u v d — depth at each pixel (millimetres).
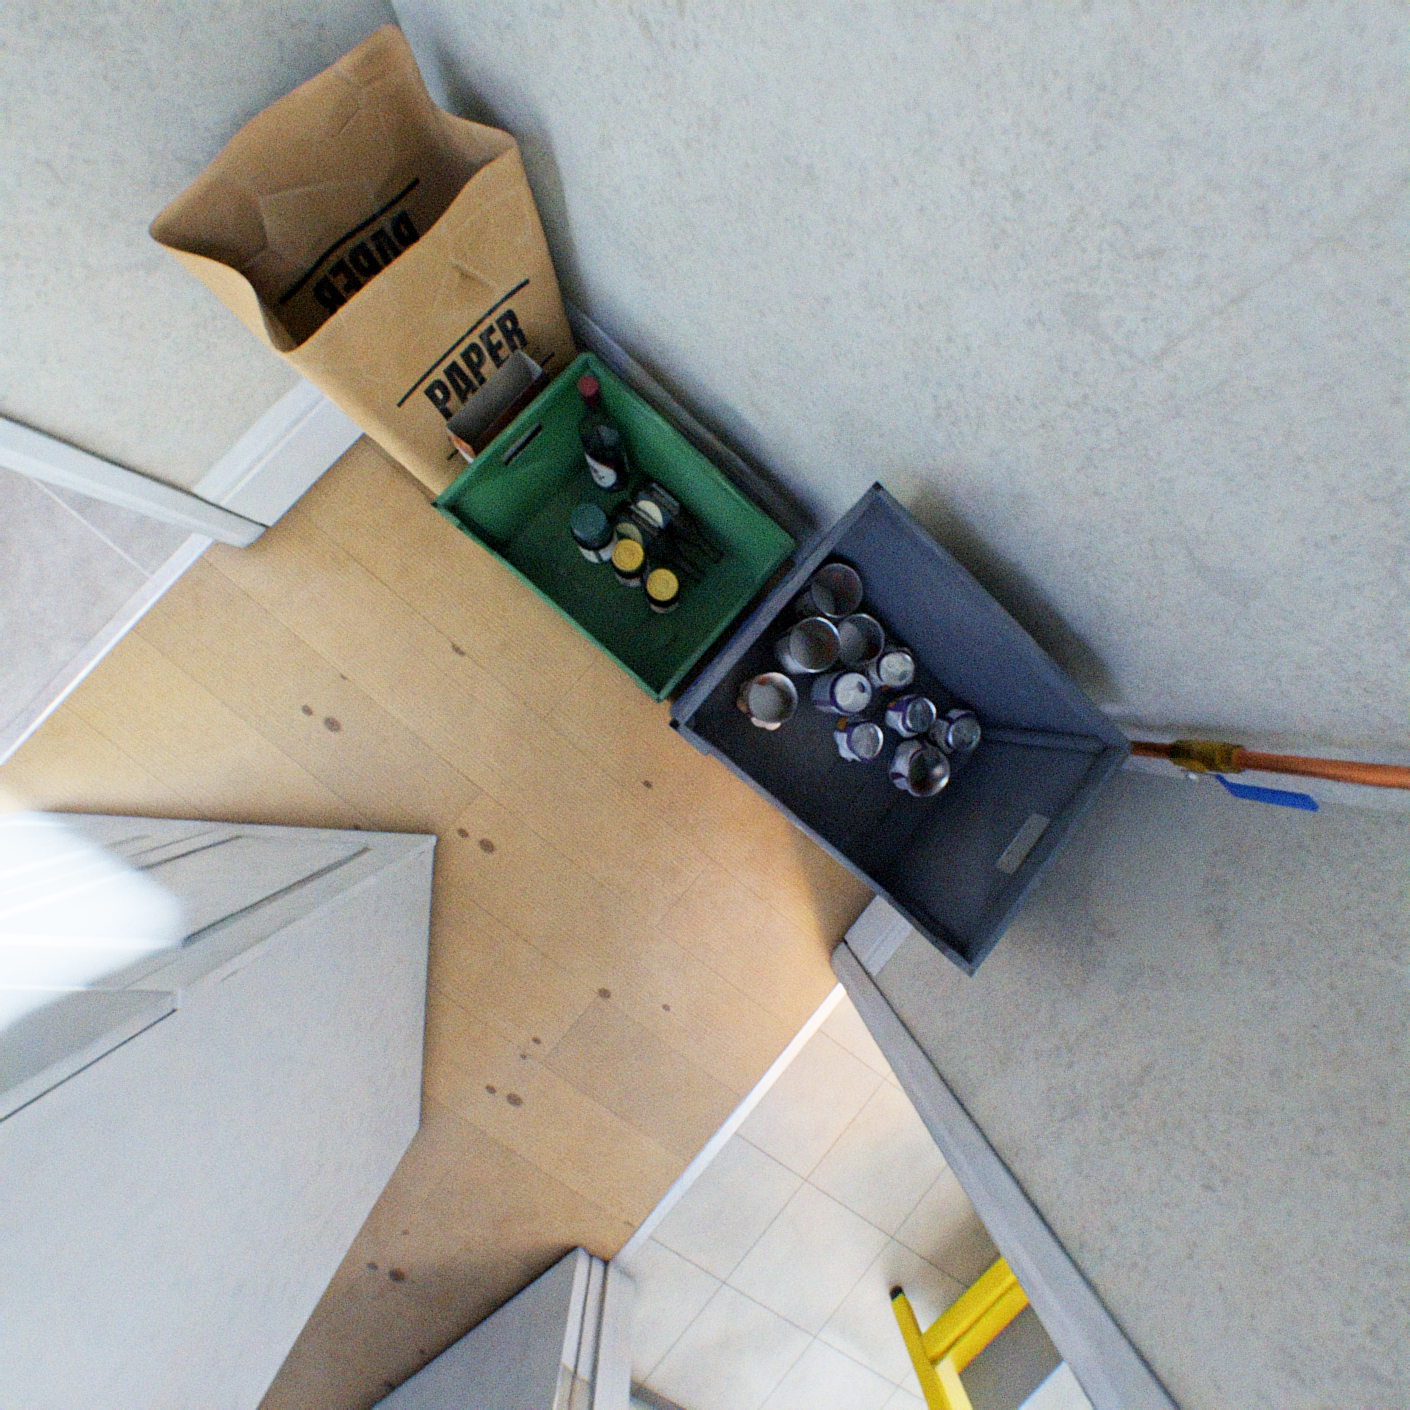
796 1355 1047
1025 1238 465
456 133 521
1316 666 414
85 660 819
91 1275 353
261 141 480
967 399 454
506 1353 845
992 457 488
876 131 328
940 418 495
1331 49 190
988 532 581
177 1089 420
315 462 856
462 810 929
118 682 830
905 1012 803
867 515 523
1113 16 222
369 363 546
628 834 981
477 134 512
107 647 825
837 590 730
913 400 500
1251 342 282
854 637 765
